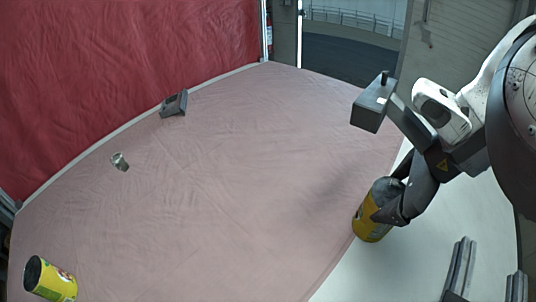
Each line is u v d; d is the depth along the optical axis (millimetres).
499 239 225
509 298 114
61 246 257
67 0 253
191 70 773
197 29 692
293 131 550
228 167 458
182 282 262
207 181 428
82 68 413
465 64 857
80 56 388
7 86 197
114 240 302
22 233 237
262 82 807
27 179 332
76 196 375
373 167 440
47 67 305
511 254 184
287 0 1555
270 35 1822
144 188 411
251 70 926
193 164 468
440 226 300
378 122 167
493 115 55
